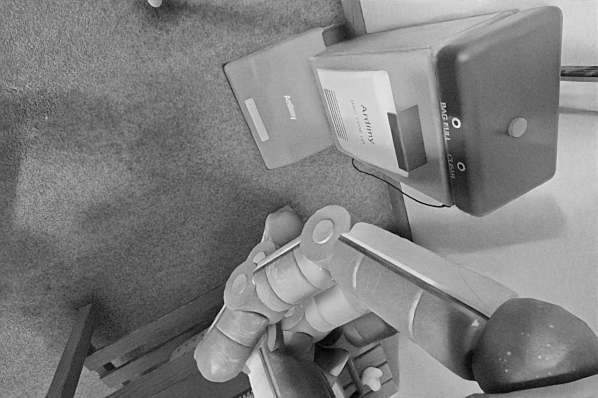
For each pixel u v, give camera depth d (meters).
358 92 0.542
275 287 0.094
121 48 0.770
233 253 1.073
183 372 0.625
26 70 0.727
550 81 0.383
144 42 0.781
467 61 0.339
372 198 1.181
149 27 0.773
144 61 0.795
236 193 0.999
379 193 1.183
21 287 0.891
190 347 0.886
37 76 0.737
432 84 0.398
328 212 0.092
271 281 0.095
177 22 0.788
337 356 0.125
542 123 0.404
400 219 1.209
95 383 1.079
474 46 0.336
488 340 0.051
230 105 0.899
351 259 0.077
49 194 0.832
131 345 0.882
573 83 0.401
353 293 0.078
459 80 0.353
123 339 0.867
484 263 0.875
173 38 0.797
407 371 0.924
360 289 0.074
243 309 0.098
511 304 0.053
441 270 0.063
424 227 1.092
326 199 1.117
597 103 0.374
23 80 0.731
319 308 0.108
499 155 0.400
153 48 0.791
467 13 0.574
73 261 0.912
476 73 0.345
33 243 0.861
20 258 0.864
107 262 0.945
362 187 1.148
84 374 1.053
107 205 0.888
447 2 0.601
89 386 1.076
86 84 0.773
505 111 0.377
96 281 0.955
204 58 0.836
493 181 0.413
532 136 0.407
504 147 0.397
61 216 0.860
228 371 0.097
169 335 1.107
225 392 0.544
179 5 0.777
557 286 0.677
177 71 0.826
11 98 0.736
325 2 0.883
